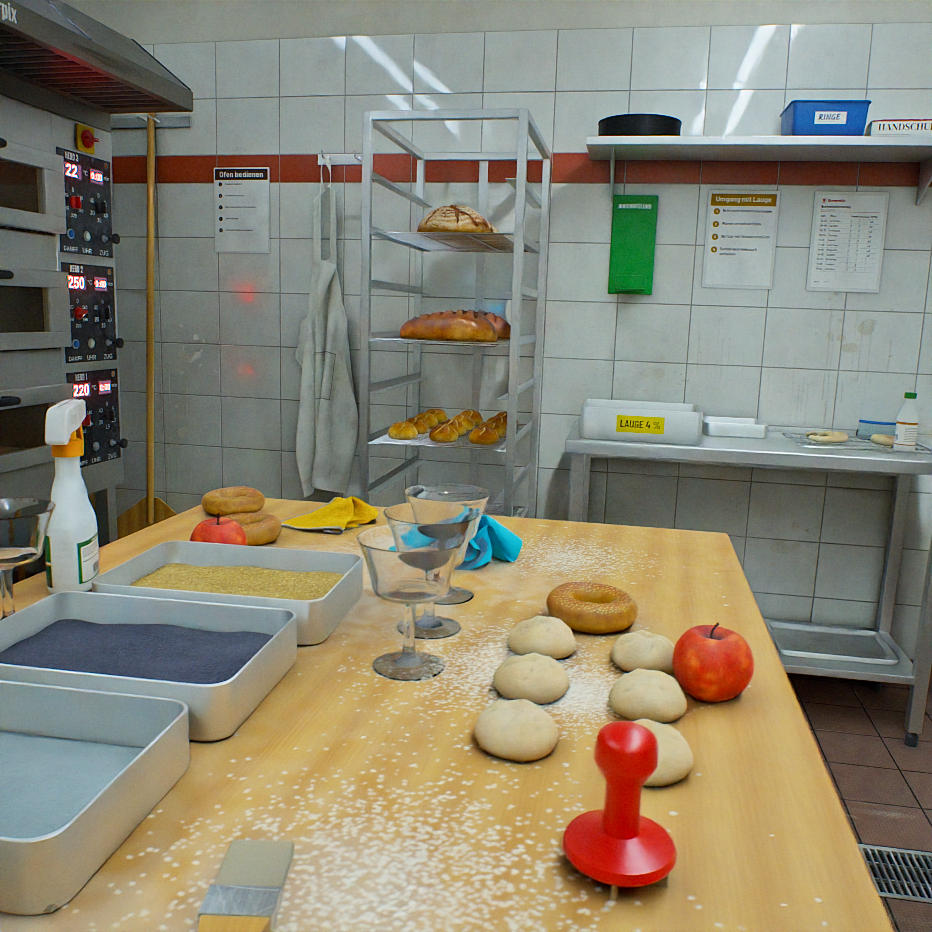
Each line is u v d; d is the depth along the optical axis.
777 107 2.710
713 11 2.701
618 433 2.524
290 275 3.124
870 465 2.372
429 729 0.697
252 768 0.628
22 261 2.387
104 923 0.462
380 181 2.376
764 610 2.997
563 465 3.048
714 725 0.719
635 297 2.899
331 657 0.836
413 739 0.680
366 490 2.497
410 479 3.169
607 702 0.755
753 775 0.640
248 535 1.196
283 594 0.936
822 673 2.538
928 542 2.849
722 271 2.825
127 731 0.635
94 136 2.661
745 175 2.764
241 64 3.024
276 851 0.517
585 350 2.963
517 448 3.070
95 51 2.178
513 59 2.842
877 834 2.071
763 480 2.921
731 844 0.553
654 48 2.751
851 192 2.706
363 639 0.885
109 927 0.459
